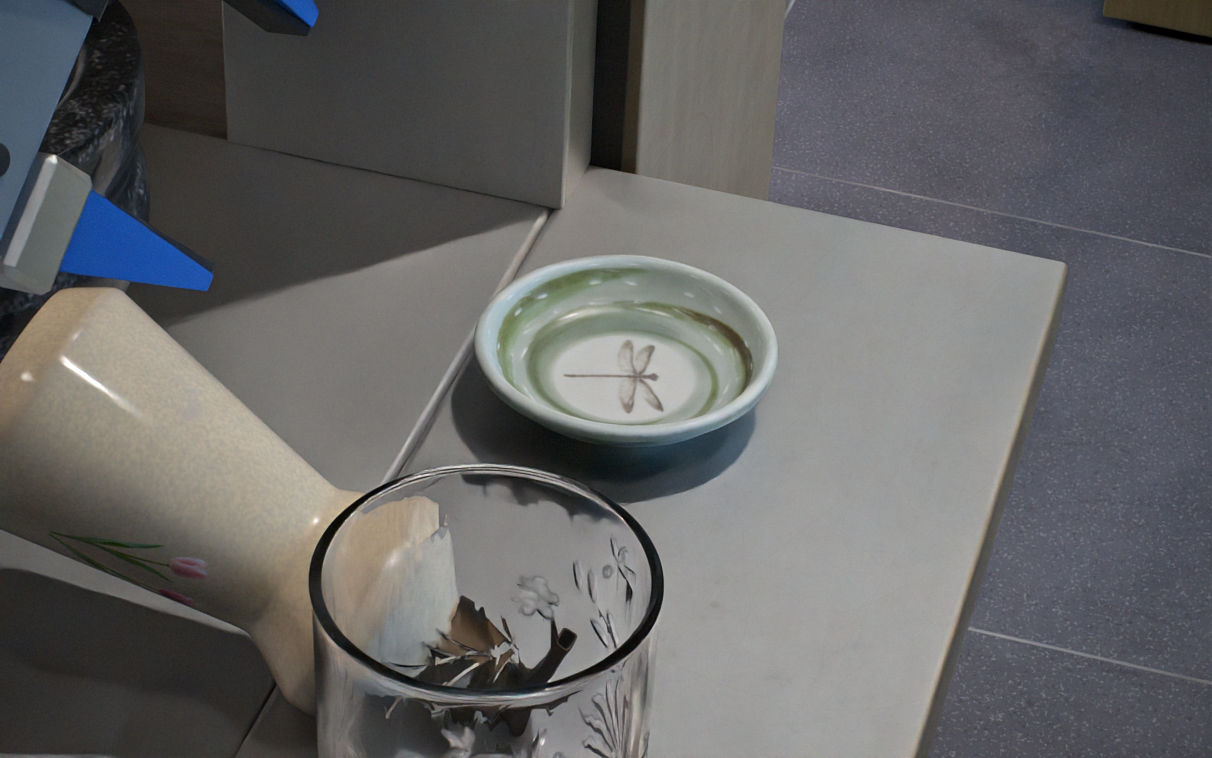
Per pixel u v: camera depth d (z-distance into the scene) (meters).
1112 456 2.449
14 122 0.471
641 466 0.890
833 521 0.873
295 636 0.757
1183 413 2.502
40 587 0.832
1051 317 0.966
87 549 0.760
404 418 0.904
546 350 0.920
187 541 0.754
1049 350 0.979
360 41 0.985
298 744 0.785
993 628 2.265
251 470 0.760
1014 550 2.343
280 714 0.794
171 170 1.012
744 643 0.827
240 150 1.024
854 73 2.940
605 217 1.000
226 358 0.925
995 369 0.939
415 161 1.008
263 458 0.764
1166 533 2.369
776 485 0.886
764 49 1.226
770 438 0.904
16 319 0.827
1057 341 2.580
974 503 0.883
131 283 0.956
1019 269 0.986
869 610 0.841
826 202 2.744
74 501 0.749
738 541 0.864
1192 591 2.311
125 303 0.769
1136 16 3.024
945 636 0.833
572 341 0.926
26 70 0.471
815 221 1.004
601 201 1.008
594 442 0.877
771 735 0.797
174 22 1.184
